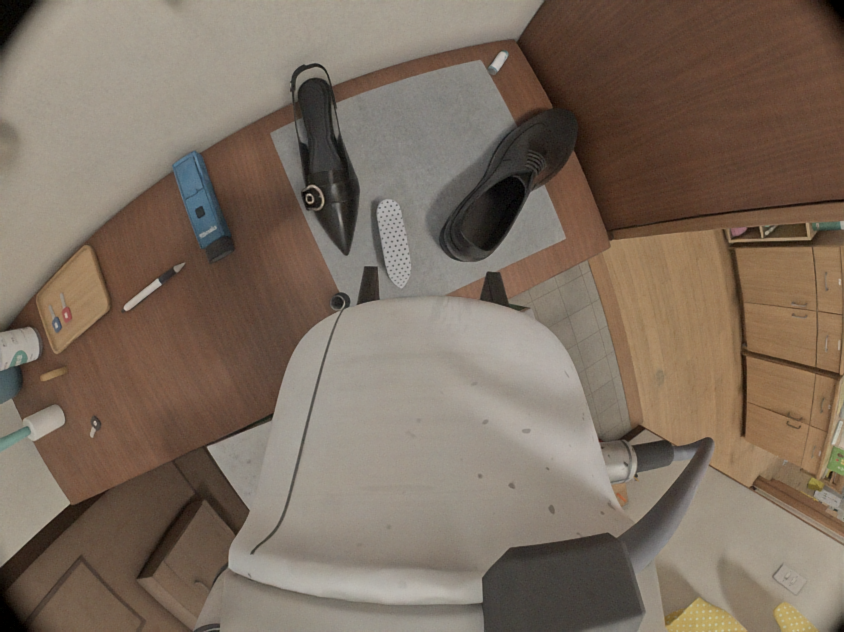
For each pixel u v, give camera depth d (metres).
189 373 0.414
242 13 0.193
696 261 1.696
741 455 2.154
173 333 0.402
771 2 0.095
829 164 0.131
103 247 0.359
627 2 0.226
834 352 1.067
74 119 0.165
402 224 0.404
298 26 0.249
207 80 0.255
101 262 0.361
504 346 0.059
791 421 1.484
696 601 0.589
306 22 0.249
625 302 1.622
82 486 0.388
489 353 0.057
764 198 0.218
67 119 0.157
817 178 0.149
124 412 0.397
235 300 0.415
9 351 0.261
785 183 0.186
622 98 0.332
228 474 0.498
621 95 0.330
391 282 0.449
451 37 0.382
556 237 0.481
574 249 0.490
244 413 0.437
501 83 0.434
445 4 0.299
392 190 0.432
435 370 0.053
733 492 0.982
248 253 0.410
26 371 0.338
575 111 0.427
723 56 0.175
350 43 0.319
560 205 0.476
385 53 0.371
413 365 0.054
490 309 0.067
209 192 0.367
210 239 0.374
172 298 0.396
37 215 0.219
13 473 0.296
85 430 0.382
